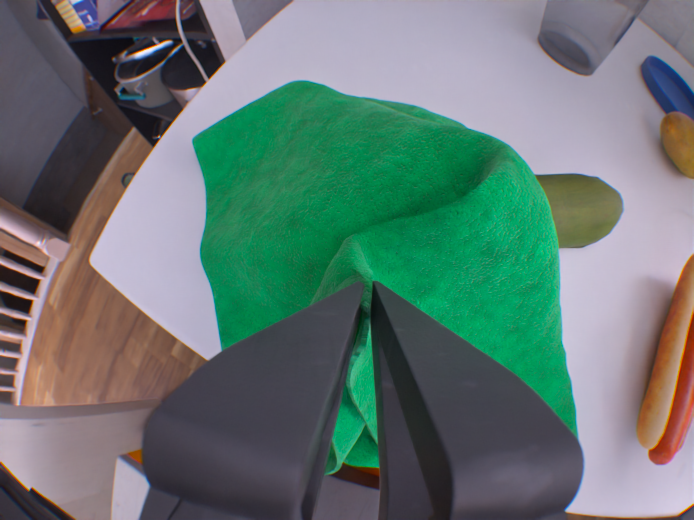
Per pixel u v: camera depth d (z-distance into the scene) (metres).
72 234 1.142
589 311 0.139
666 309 0.135
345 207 0.122
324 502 0.574
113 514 0.197
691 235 0.146
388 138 0.127
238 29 0.349
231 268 0.143
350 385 0.108
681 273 0.127
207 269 0.148
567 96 0.177
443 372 0.052
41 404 0.927
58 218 2.347
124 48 0.734
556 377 0.123
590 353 0.134
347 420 0.114
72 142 2.162
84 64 0.625
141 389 0.956
